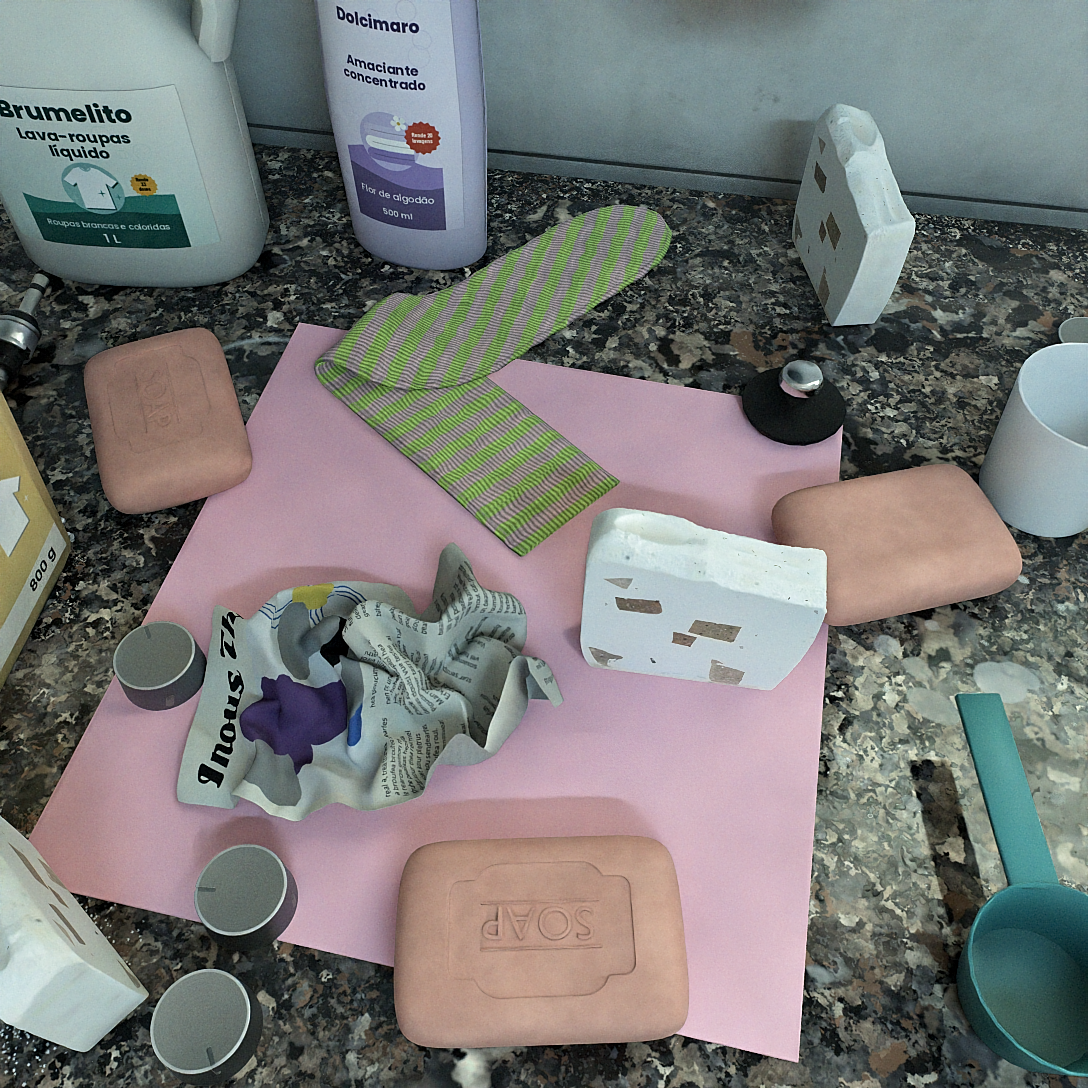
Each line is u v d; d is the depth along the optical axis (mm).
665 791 385
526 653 418
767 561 364
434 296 538
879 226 480
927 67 542
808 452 483
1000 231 582
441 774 388
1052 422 473
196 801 376
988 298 549
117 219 505
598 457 479
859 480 442
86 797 380
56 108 459
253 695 399
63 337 520
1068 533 455
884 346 527
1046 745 401
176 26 453
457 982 320
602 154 609
